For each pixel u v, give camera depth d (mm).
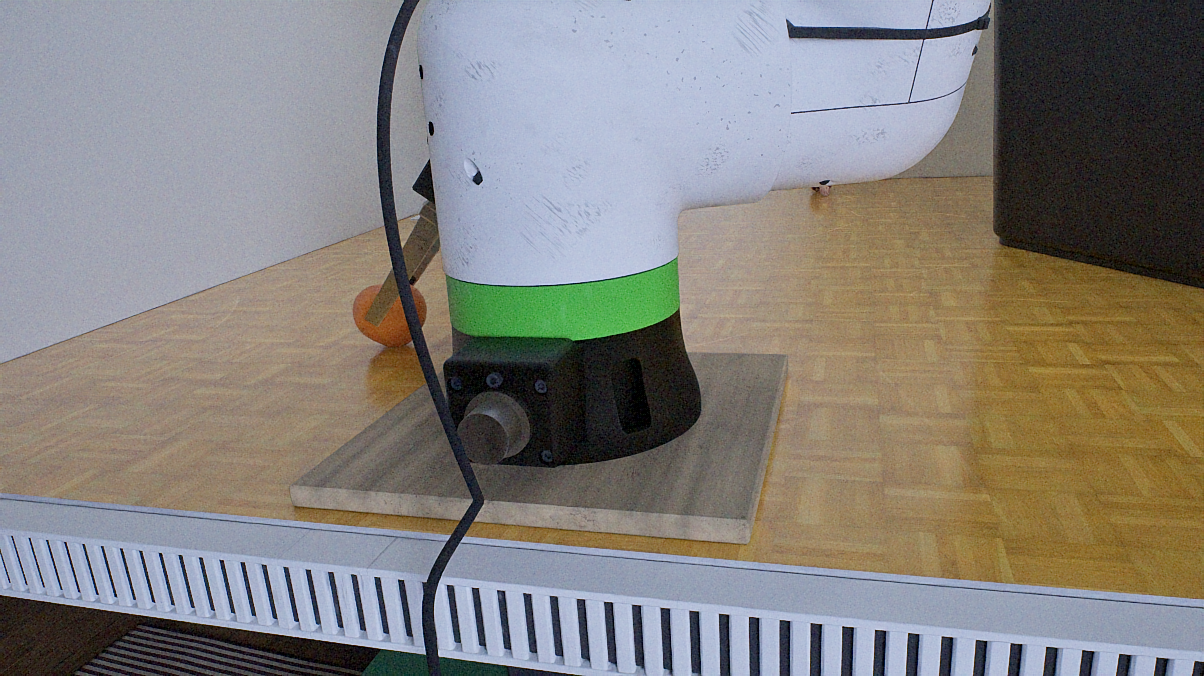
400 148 1435
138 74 904
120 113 883
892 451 479
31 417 623
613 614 375
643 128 427
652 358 472
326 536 434
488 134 423
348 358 712
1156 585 344
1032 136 882
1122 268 820
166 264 949
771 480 455
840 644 349
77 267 838
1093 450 463
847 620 343
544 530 420
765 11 432
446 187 452
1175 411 504
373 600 408
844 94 449
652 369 472
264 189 1105
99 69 857
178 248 965
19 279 779
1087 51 801
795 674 358
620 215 439
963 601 348
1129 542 375
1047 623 331
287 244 1153
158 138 933
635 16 420
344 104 1274
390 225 332
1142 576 351
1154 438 472
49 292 809
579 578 383
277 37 1122
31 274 790
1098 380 559
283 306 903
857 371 604
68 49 822
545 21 412
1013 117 901
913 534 394
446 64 425
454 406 426
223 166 1032
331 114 1243
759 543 396
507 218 433
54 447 564
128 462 532
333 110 1248
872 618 342
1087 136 820
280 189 1136
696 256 1008
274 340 779
